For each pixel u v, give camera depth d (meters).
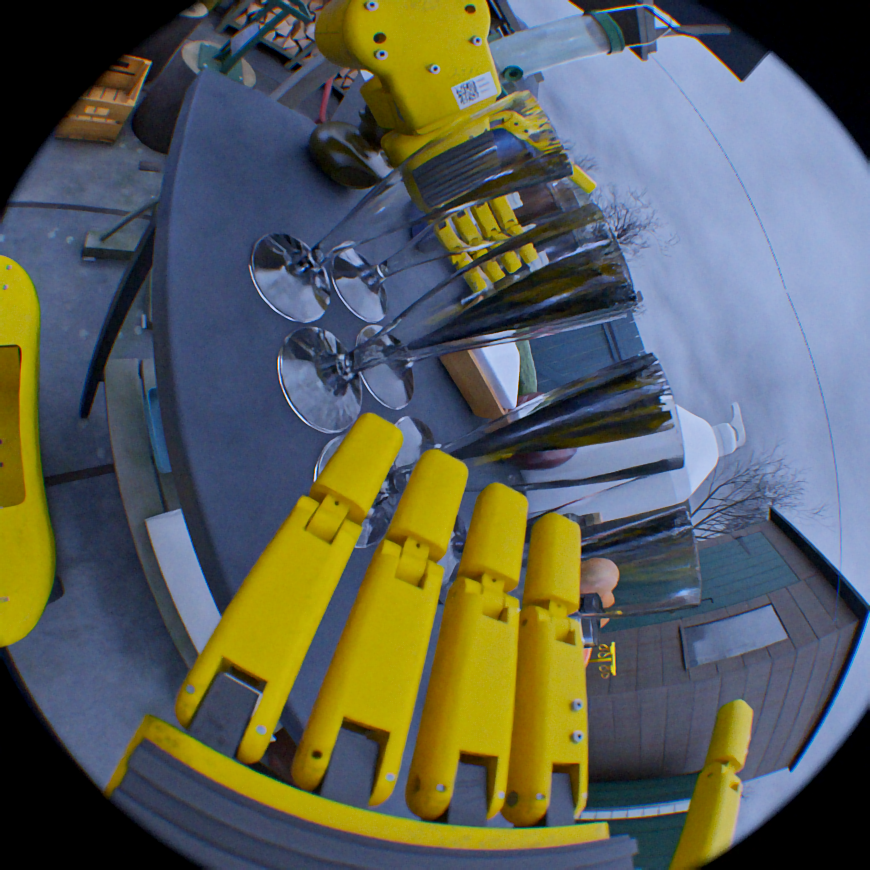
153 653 0.504
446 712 0.050
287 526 0.064
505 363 0.427
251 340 0.167
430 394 0.323
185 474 0.126
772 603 1.230
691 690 1.088
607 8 0.241
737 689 0.980
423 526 0.081
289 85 0.404
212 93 0.138
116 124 0.427
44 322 0.407
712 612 1.473
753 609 1.296
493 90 0.147
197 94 0.126
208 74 0.130
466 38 0.109
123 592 0.500
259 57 1.102
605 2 0.227
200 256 0.141
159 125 0.570
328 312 0.227
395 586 0.066
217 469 0.135
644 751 1.188
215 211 0.151
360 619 0.057
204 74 0.127
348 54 0.114
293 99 0.439
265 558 0.056
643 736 1.192
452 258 0.310
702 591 1.707
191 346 0.134
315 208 0.235
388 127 0.181
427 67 0.121
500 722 0.051
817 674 0.762
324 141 0.220
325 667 0.150
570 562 0.093
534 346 2.709
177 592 0.421
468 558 0.085
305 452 0.184
